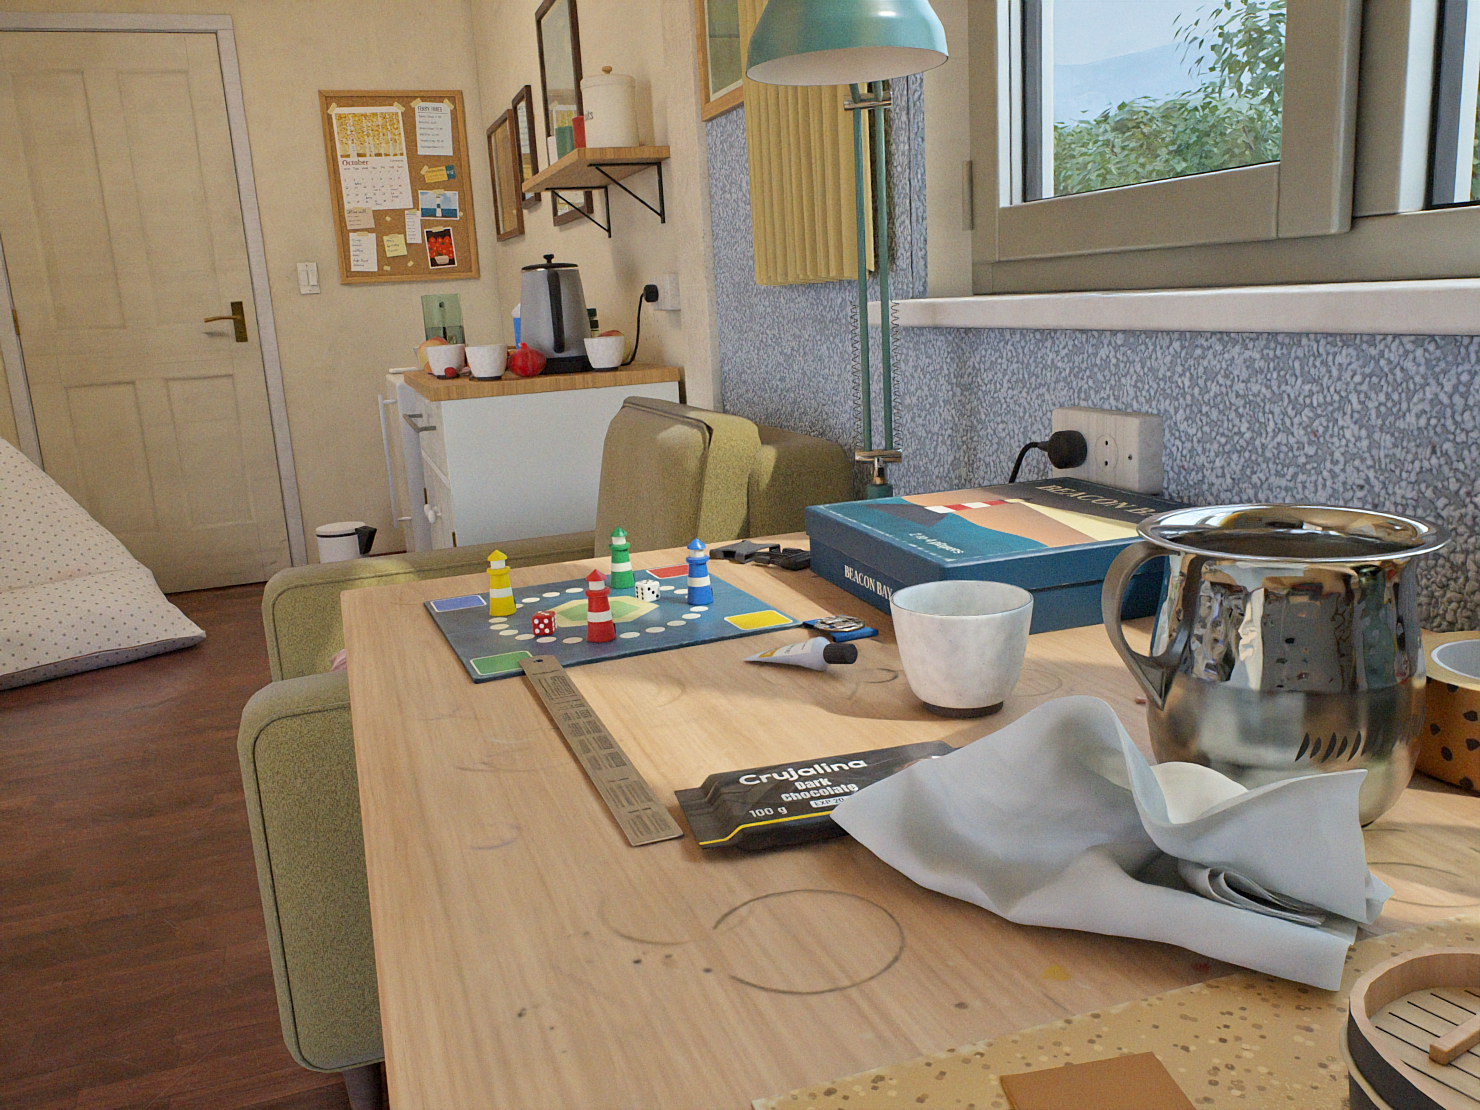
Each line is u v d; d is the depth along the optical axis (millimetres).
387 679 840
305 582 1920
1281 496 947
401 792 640
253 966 1898
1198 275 1114
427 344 2840
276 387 4536
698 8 2052
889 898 499
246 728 1294
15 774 2793
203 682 3422
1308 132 946
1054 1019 411
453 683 822
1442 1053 280
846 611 943
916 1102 370
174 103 4268
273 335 4499
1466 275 857
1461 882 484
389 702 790
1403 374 828
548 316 2436
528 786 638
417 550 3035
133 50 4194
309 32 4361
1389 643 505
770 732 695
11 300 4212
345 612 1038
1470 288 709
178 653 3741
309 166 4444
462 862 555
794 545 1197
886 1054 398
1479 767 558
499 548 2037
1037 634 852
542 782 642
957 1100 369
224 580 4619
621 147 2326
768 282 1787
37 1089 1622
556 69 3215
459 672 846
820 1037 409
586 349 2427
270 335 4495
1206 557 520
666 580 1065
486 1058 409
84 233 4252
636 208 2658
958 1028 410
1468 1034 285
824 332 1761
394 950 482
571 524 2417
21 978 1904
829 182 1519
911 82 1426
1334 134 923
